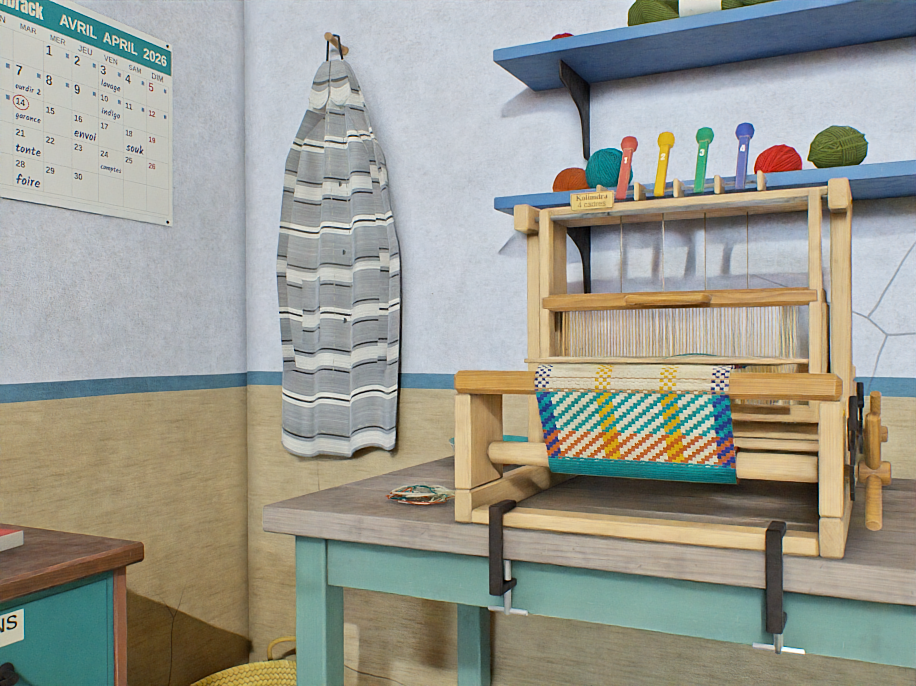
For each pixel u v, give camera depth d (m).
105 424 1.778
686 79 1.684
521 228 1.346
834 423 0.949
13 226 1.592
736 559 0.987
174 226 1.954
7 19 1.577
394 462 1.985
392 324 1.912
